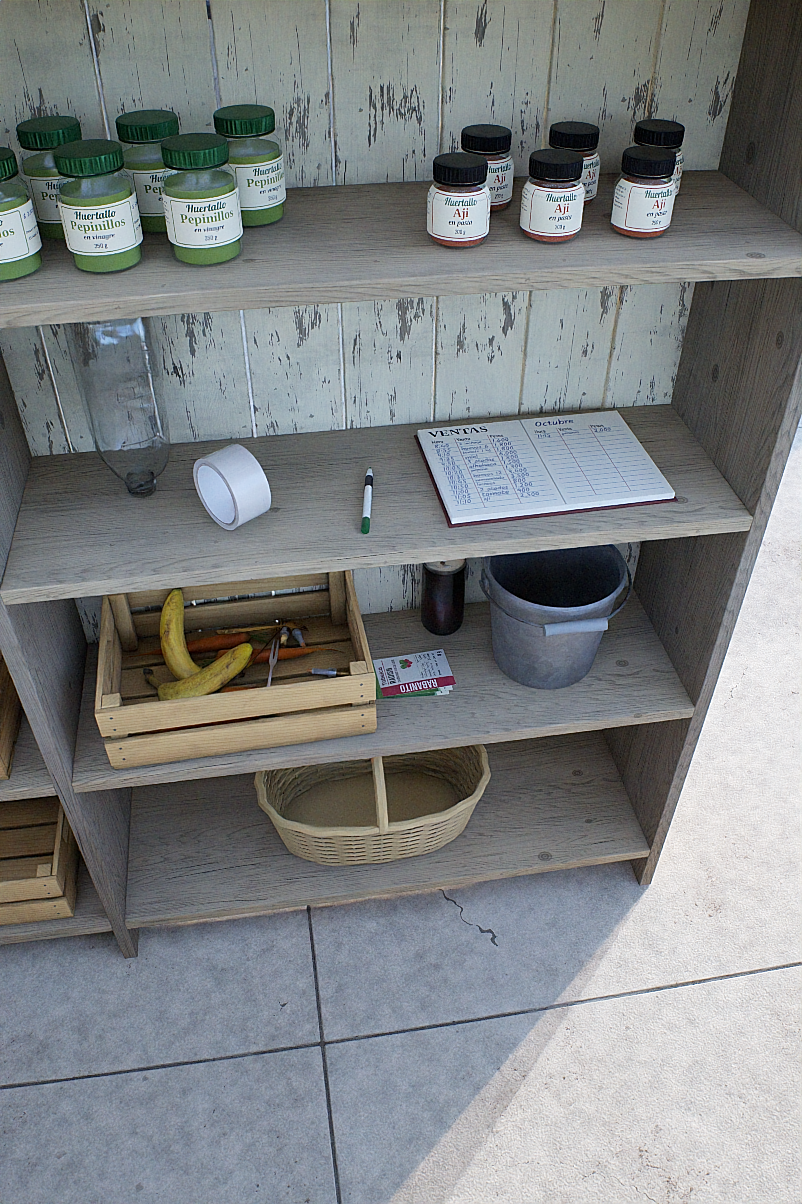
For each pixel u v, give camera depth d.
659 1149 1.421
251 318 1.221
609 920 1.716
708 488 1.243
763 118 1.062
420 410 1.354
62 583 1.098
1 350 1.196
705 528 1.196
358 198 1.089
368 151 1.108
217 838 1.707
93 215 0.881
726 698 2.125
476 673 1.490
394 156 1.117
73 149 0.872
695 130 1.147
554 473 1.245
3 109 1.013
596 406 1.396
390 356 1.291
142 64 1.009
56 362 1.217
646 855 1.699
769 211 1.068
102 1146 1.423
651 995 1.608
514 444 1.297
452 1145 1.429
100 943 1.679
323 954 1.667
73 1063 1.518
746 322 1.159
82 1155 1.412
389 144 1.107
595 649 1.444
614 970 1.643
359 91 1.063
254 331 1.234
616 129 1.134
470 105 1.089
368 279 0.914
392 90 1.067
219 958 1.660
